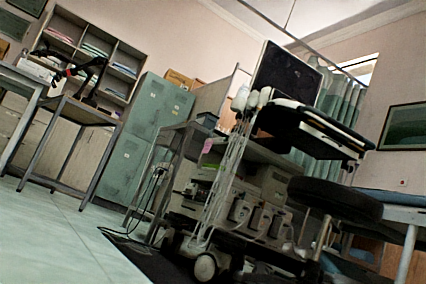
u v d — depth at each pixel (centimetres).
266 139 204.5
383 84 425.8
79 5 492.1
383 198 194.1
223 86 452.8
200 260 163.2
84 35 493.0
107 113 311.7
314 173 399.4
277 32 525.8
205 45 567.5
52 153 428.8
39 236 135.4
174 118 494.7
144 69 526.6
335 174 416.8
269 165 209.2
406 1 434.4
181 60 550.5
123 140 465.7
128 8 518.9
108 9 507.5
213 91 474.2
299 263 178.0
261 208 193.2
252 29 595.0
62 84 440.9
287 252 249.1
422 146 352.0
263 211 187.7
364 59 477.6
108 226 258.4
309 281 143.6
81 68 316.9
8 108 411.6
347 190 136.1
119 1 514.0
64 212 244.1
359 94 434.0
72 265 110.4
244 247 159.6
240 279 148.2
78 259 121.2
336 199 135.9
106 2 506.6
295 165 206.5
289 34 397.4
